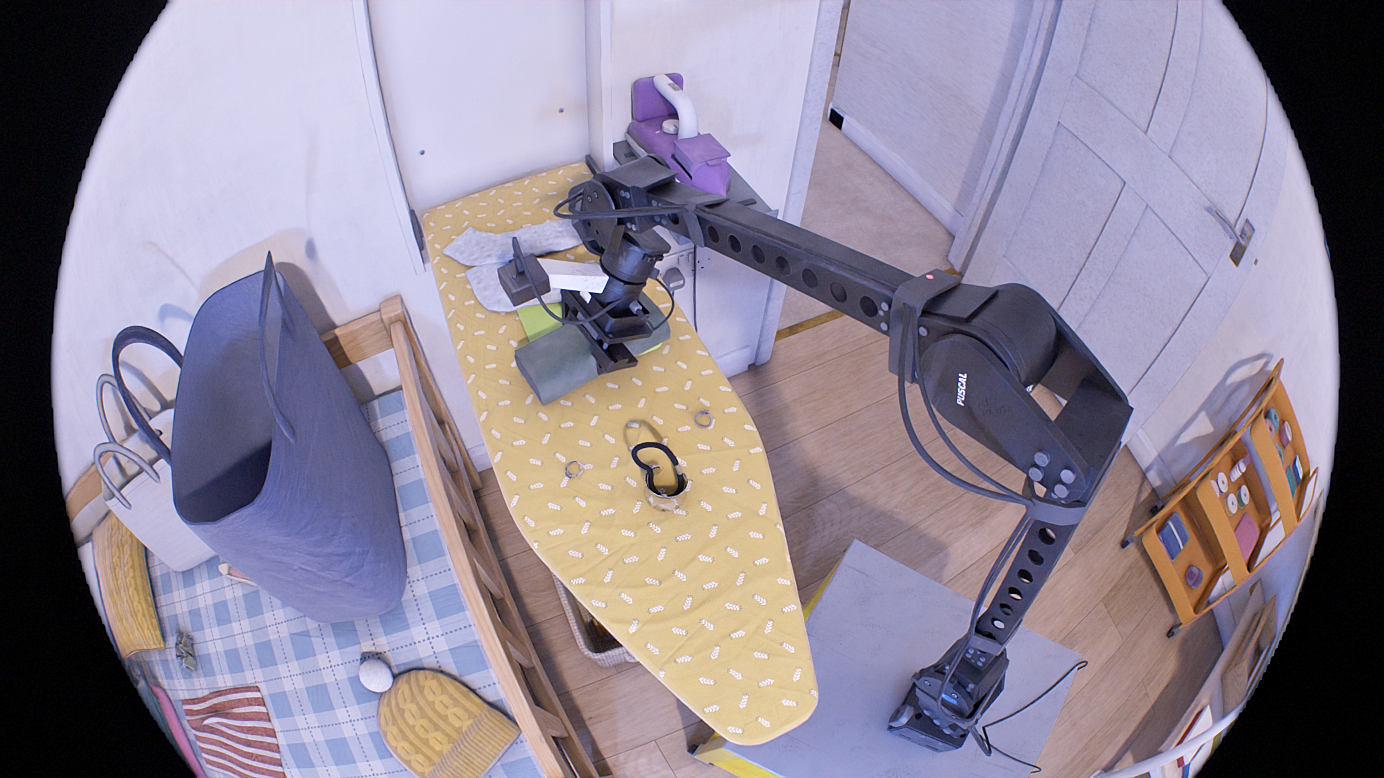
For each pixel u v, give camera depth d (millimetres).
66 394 568
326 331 1052
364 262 994
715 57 1023
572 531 648
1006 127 1715
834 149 2637
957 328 336
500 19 774
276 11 544
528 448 704
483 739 779
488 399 740
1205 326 1181
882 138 2525
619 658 1267
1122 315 1510
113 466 670
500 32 792
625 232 664
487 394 744
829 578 858
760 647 583
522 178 1006
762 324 1755
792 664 572
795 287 468
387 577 864
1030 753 598
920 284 367
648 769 1190
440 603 945
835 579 771
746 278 1570
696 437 726
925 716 596
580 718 1257
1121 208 1368
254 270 857
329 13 613
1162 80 1017
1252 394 1152
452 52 778
